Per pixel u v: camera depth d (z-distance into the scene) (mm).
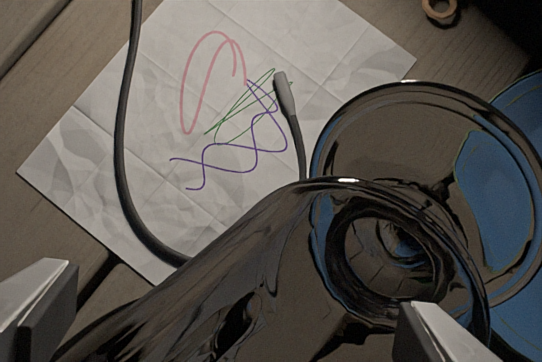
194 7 588
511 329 530
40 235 554
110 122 570
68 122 569
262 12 590
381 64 586
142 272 551
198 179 565
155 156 567
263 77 580
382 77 584
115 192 561
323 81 581
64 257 552
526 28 597
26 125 568
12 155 564
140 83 576
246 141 571
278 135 573
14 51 583
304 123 575
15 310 108
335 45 587
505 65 591
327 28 589
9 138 566
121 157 560
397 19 594
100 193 560
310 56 585
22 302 112
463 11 598
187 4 588
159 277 551
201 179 565
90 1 587
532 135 567
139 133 569
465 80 587
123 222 557
